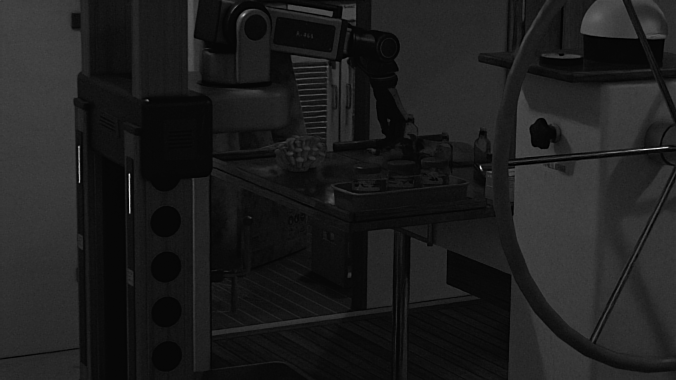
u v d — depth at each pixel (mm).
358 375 5050
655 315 3663
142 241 3581
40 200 5084
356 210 3683
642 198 3584
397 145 4116
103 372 3968
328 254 6106
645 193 3586
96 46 3823
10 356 5125
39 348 5169
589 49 3621
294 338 5399
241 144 6347
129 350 3672
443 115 5780
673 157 3494
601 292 3575
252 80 3764
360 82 5616
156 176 3548
